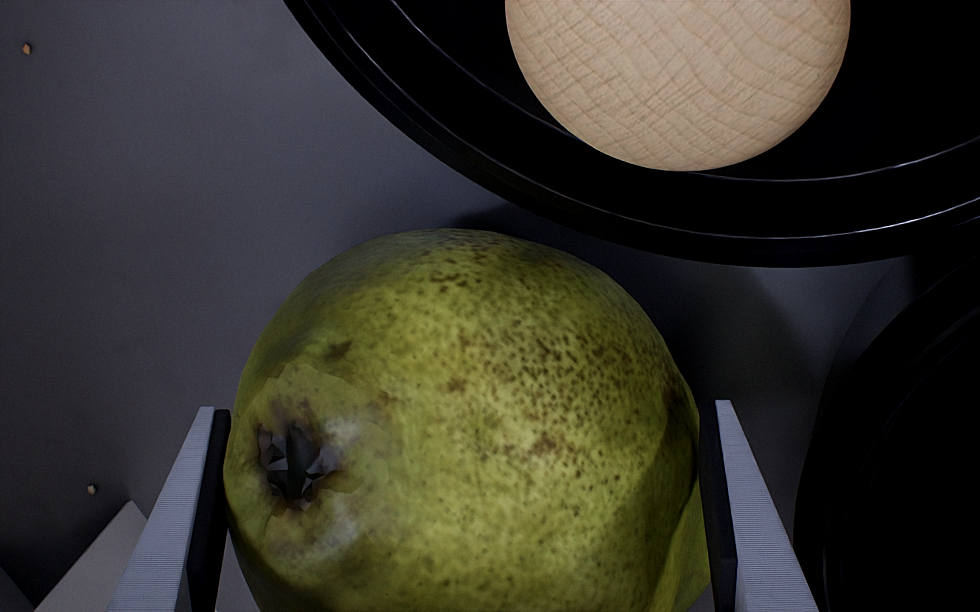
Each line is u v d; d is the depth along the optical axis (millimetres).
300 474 251
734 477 256
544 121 266
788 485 319
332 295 262
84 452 349
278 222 311
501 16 259
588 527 257
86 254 323
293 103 298
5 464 355
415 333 254
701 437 269
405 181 302
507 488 251
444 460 249
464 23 260
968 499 287
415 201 303
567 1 179
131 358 334
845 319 299
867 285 295
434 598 249
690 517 281
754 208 262
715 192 264
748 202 262
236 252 316
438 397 251
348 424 248
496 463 251
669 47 177
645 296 304
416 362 252
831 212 258
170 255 319
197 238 316
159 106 303
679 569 278
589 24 179
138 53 299
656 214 262
